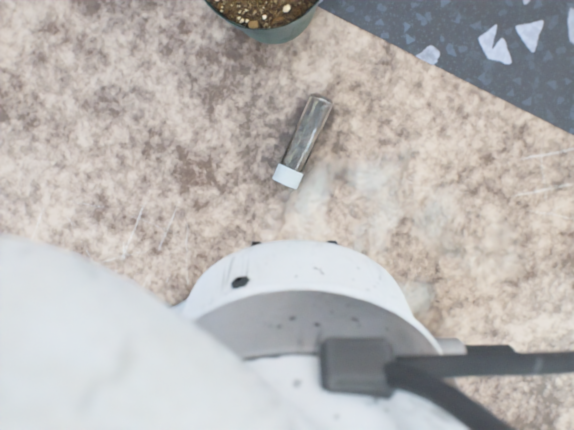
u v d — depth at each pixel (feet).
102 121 1.349
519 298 1.349
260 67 1.307
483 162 1.306
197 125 1.336
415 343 0.290
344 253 0.458
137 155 1.356
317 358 0.242
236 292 0.317
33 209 1.393
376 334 0.273
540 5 1.245
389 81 1.293
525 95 1.275
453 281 1.353
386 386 0.215
